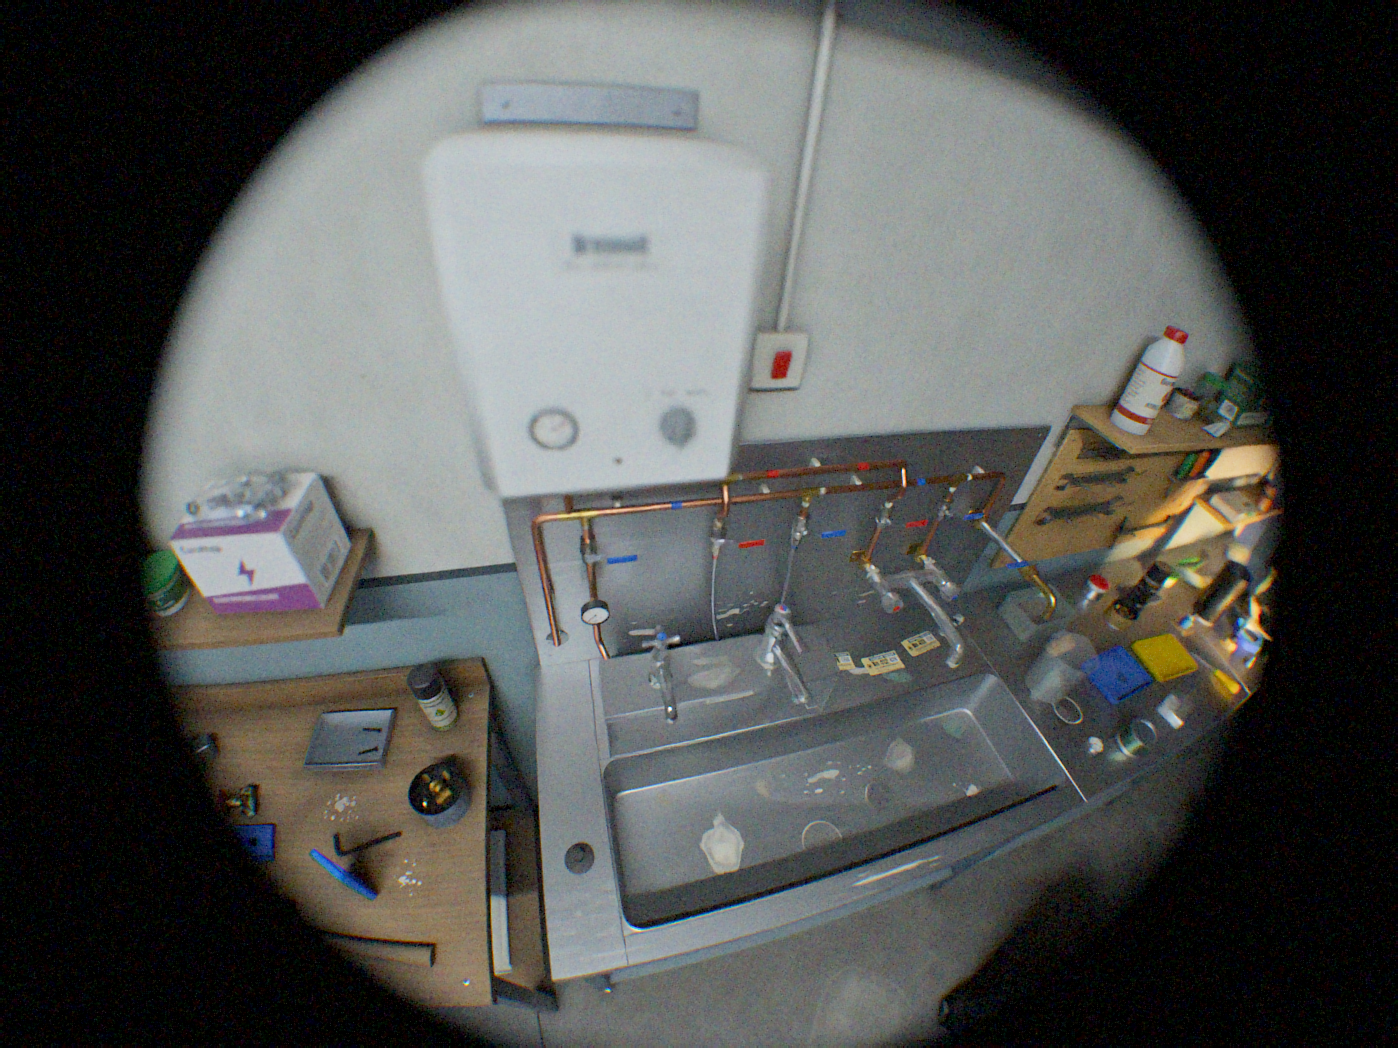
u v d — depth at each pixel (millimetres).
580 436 523
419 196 515
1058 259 774
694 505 865
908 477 1008
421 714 998
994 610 1345
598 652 1115
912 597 1313
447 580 882
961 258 735
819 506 995
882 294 744
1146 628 1327
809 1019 1234
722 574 1052
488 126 490
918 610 1324
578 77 483
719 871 943
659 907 884
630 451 550
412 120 464
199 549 533
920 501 1067
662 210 405
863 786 1100
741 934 740
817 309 734
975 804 1075
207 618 594
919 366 848
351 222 509
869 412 886
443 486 761
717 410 546
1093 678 1162
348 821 813
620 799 1038
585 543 850
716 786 1078
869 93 558
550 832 837
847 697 1104
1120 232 764
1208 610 1336
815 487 925
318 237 506
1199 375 1070
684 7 459
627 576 982
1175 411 1049
